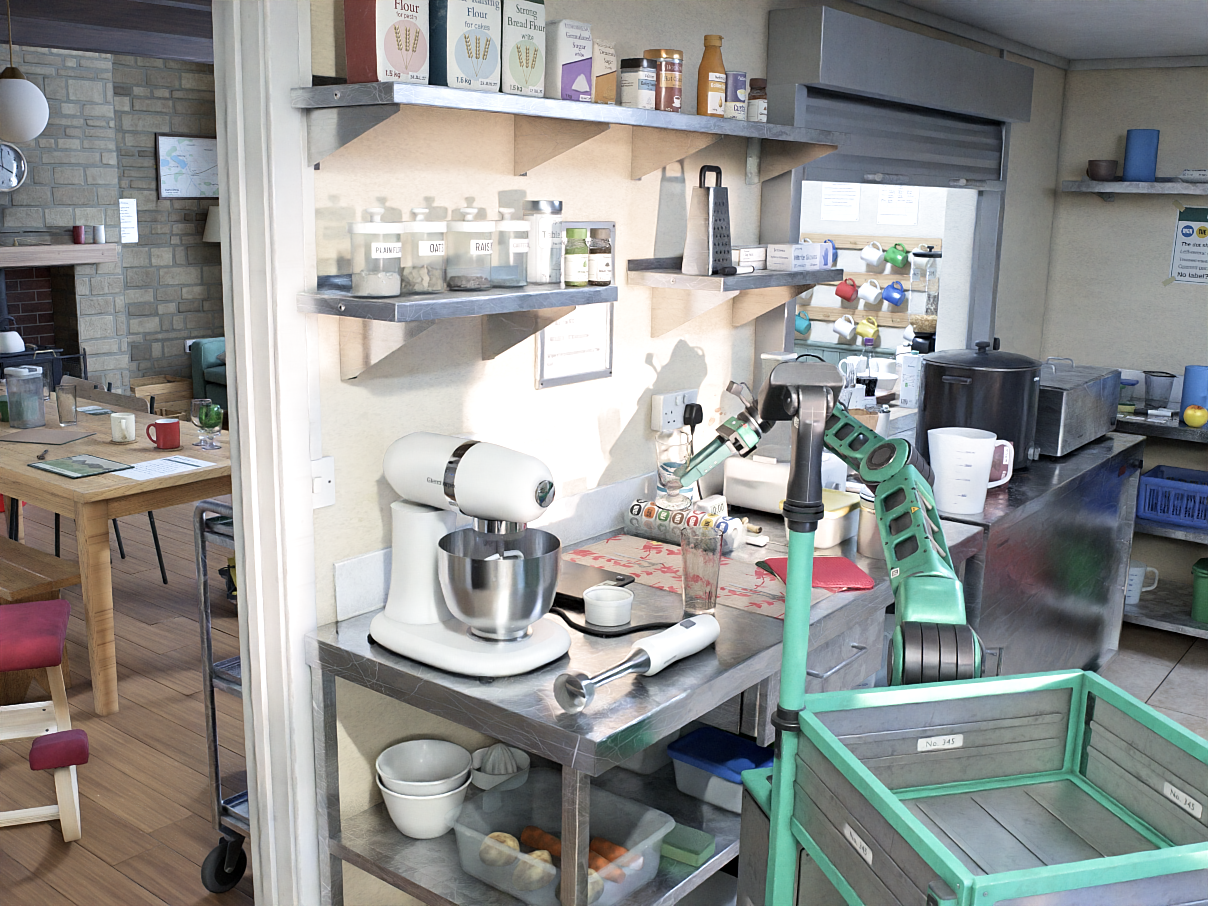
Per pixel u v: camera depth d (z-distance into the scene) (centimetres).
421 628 199.0
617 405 269.1
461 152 219.6
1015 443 334.1
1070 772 171.0
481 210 226.0
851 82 301.6
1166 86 452.0
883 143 337.6
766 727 210.0
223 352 841.1
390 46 179.6
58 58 743.6
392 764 217.9
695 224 257.1
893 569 191.1
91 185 774.6
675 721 183.0
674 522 264.3
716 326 296.6
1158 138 444.2
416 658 192.7
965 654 171.6
